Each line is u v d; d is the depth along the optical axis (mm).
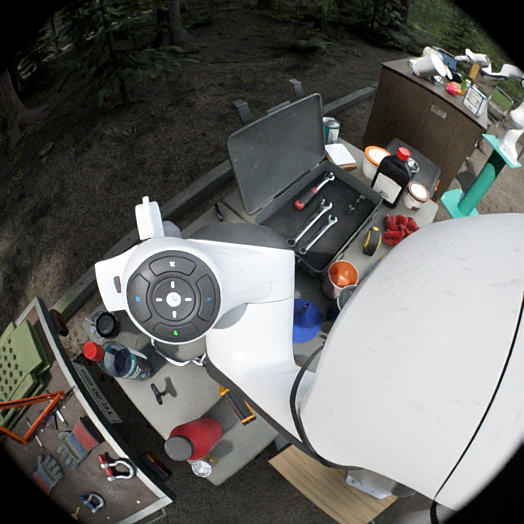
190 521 814
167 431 521
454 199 1892
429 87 1105
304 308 565
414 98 1246
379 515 789
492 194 2012
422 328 53
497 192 2043
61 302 1318
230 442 516
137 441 1061
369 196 826
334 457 97
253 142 622
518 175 2341
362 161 963
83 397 642
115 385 1212
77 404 626
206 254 195
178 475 981
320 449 106
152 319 178
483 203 1924
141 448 1040
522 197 2084
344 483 440
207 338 271
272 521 840
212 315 191
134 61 1869
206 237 236
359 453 69
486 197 1974
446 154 1338
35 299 800
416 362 51
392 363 58
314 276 700
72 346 1297
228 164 1842
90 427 587
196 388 581
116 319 566
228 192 1857
